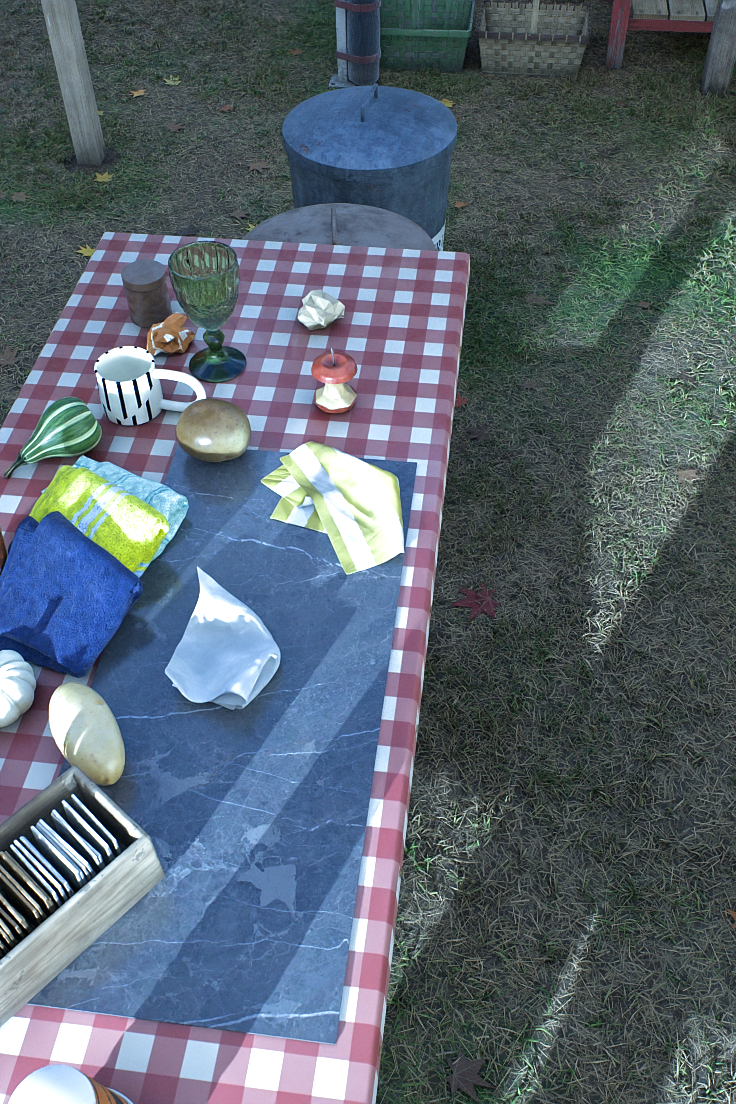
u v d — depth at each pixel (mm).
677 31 3983
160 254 1685
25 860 928
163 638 1177
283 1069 883
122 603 1156
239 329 1553
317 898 976
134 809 1039
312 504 1301
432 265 1652
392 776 1062
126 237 1720
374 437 1394
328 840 1014
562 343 2975
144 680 1140
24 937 904
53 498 1242
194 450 1319
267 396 1452
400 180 2474
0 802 1051
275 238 2204
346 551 1256
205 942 951
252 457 1367
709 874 1941
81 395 1460
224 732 1095
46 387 1473
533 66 4053
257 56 4200
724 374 2872
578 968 1828
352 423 1412
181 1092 873
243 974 932
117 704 1120
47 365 1505
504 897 1904
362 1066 883
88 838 963
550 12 4143
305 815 1032
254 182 3580
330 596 1213
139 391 1381
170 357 1512
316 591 1218
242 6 4511
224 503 1313
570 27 4167
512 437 2722
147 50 4258
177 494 1280
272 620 1191
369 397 1447
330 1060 887
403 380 1470
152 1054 892
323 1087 873
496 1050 1744
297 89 4019
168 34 4360
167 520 1268
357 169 2433
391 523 1269
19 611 1165
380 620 1188
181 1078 880
